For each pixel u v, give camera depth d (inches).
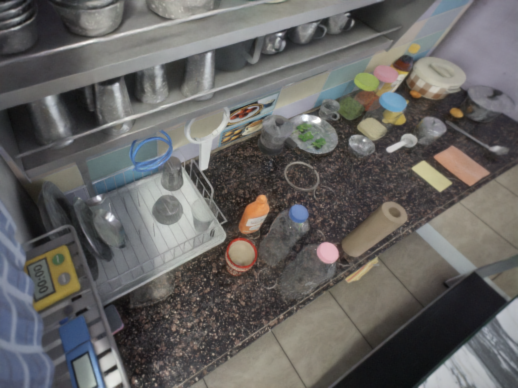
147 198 40.36
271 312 33.16
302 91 46.33
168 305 32.95
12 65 15.71
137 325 31.65
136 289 33.72
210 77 24.05
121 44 17.35
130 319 31.94
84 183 36.54
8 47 15.62
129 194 40.55
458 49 57.02
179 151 41.52
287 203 41.32
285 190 42.53
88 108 23.72
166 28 18.59
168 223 36.72
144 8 19.82
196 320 32.26
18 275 9.98
